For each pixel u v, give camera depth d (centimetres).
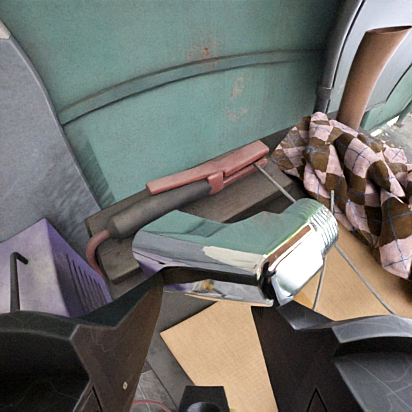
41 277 32.8
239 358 19.4
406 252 19.6
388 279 22.7
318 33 59.9
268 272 6.7
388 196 22.5
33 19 28.2
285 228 7.6
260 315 9.7
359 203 28.5
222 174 28.1
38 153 38.1
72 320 5.2
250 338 20.8
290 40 57.2
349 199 26.7
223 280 7.9
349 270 24.4
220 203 29.7
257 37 51.8
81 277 47.2
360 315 20.6
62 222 53.8
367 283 19.4
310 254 7.3
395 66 76.5
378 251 22.8
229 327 21.7
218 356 19.7
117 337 6.4
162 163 68.1
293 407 5.7
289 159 36.0
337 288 23.2
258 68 60.6
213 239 8.9
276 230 7.7
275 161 36.1
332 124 40.6
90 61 36.4
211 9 40.4
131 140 56.6
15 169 36.5
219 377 18.2
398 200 20.5
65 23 29.9
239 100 66.5
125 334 7.0
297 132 41.2
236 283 7.5
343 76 60.6
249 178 32.2
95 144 51.2
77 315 32.6
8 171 35.7
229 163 29.0
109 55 37.8
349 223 27.6
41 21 28.6
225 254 7.9
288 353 6.6
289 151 37.5
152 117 55.4
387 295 21.5
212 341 20.8
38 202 45.2
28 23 28.2
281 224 7.9
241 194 30.5
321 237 7.7
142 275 25.9
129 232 25.4
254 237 7.9
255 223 8.8
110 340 6.0
